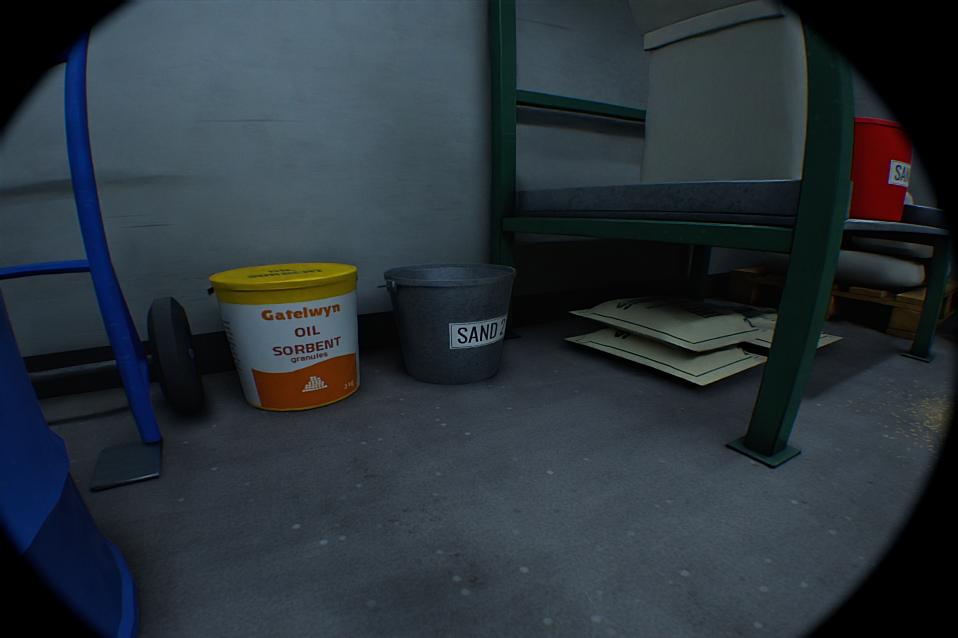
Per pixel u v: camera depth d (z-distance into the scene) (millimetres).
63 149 632
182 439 601
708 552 377
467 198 989
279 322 627
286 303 619
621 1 996
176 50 658
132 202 709
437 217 971
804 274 449
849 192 416
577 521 432
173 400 599
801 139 482
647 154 687
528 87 966
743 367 780
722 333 749
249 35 700
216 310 830
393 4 784
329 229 877
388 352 976
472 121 936
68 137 427
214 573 362
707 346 713
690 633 293
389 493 485
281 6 704
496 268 874
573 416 660
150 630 292
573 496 473
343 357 708
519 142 1001
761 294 1408
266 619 316
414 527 430
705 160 594
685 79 588
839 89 365
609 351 882
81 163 440
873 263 1053
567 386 773
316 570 372
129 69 636
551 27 941
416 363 792
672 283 1395
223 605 327
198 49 673
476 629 311
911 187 1487
